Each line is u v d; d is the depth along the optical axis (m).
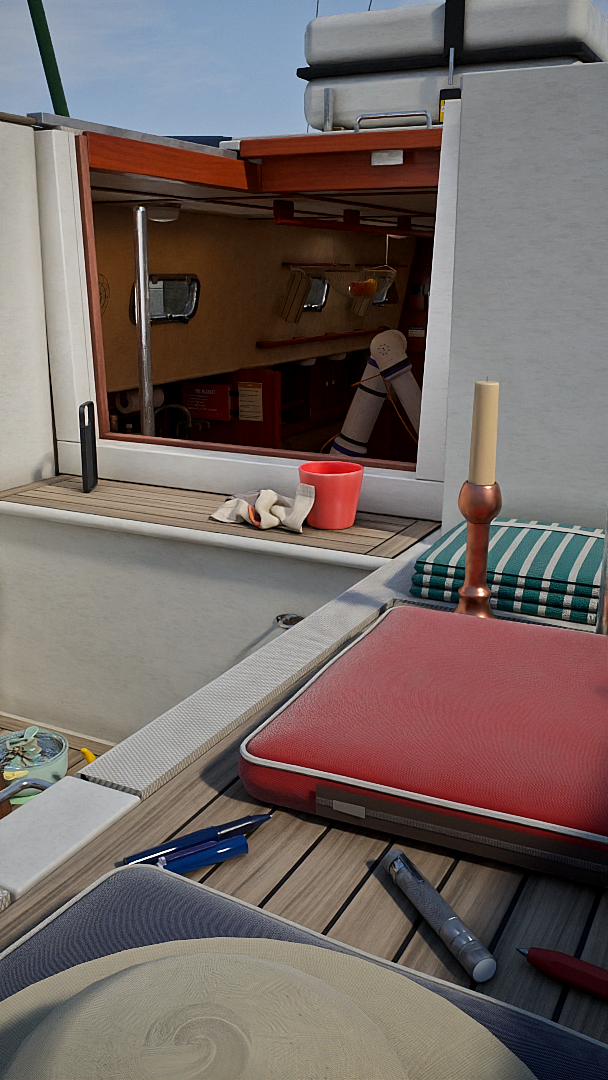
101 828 0.735
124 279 3.586
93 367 1.978
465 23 2.318
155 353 3.917
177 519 1.630
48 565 1.748
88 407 1.841
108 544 1.671
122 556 1.663
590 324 1.314
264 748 0.757
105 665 1.743
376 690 0.845
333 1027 0.352
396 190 2.653
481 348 1.391
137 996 0.361
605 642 0.958
